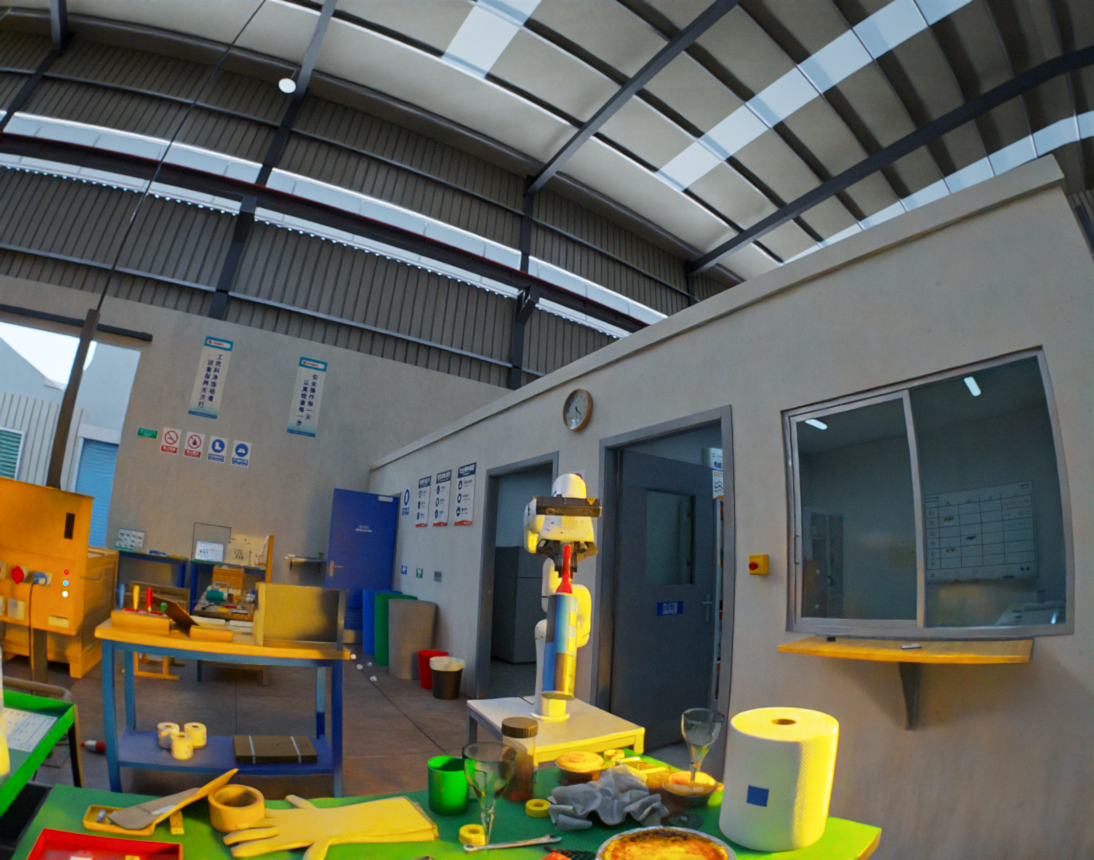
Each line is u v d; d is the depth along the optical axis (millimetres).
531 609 5846
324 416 7969
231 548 6658
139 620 1643
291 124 8207
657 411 2847
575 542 927
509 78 8832
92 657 2740
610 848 620
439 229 10051
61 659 2361
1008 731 1047
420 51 7903
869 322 1818
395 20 7264
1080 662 908
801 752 639
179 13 5914
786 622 1938
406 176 9826
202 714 2572
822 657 1748
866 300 1837
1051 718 934
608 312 11856
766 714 794
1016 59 5858
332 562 5936
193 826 526
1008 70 6209
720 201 12268
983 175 9383
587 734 1244
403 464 6723
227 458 6921
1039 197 1165
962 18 5569
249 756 1803
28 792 527
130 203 6403
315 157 8651
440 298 9827
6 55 4413
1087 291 1032
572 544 930
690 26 7213
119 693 2436
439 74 8631
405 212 9603
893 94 7952
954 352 1489
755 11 6861
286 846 542
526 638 5733
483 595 4222
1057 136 7207
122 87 6070
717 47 7807
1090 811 685
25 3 3980
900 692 1434
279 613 2042
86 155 5506
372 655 5403
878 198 11230
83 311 5711
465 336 10020
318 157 8661
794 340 2138
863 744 1489
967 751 1146
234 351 7209
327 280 8497
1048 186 1123
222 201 7420
